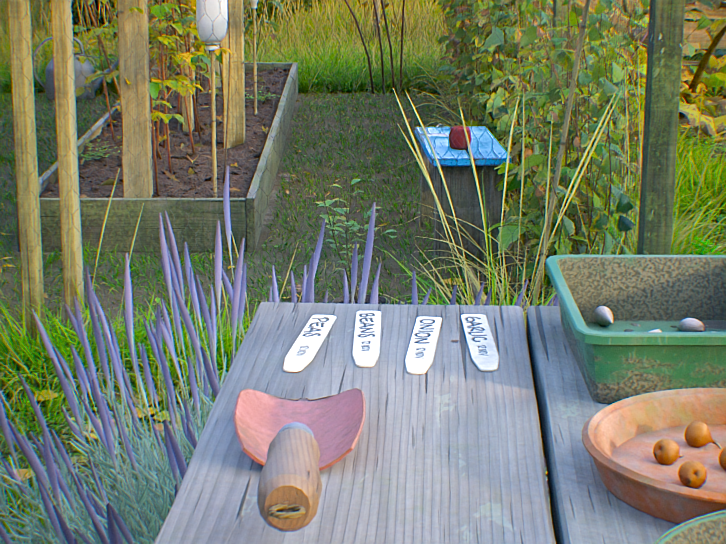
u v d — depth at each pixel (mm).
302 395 1110
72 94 3430
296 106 7201
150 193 4482
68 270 3356
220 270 1729
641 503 902
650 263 1278
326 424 1038
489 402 1095
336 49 8557
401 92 7511
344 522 895
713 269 1278
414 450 1005
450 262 4351
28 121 3302
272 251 4475
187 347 3275
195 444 1629
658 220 3266
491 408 1083
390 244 4559
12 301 3956
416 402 1095
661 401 1026
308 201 5147
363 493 936
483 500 928
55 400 3143
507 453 1001
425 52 8605
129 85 4387
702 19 4842
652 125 3217
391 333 1259
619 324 1268
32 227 3349
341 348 1221
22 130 3295
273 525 792
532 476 964
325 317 1296
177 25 4788
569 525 889
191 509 915
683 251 3982
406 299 3885
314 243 4570
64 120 3396
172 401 1718
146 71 4394
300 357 1190
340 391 1119
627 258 1278
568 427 1046
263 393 1076
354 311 1321
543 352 1213
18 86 3272
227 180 2105
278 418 1051
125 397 2104
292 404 1085
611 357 1077
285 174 5589
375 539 873
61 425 3020
